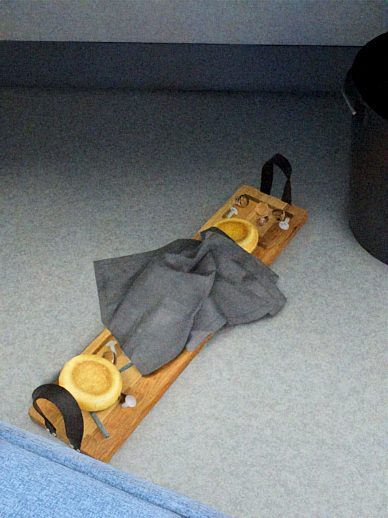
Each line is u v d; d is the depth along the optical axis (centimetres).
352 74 89.7
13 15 124.1
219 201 112.6
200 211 111.1
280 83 130.7
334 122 125.9
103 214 111.1
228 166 118.3
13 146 123.0
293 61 127.0
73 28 125.4
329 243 106.0
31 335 95.5
